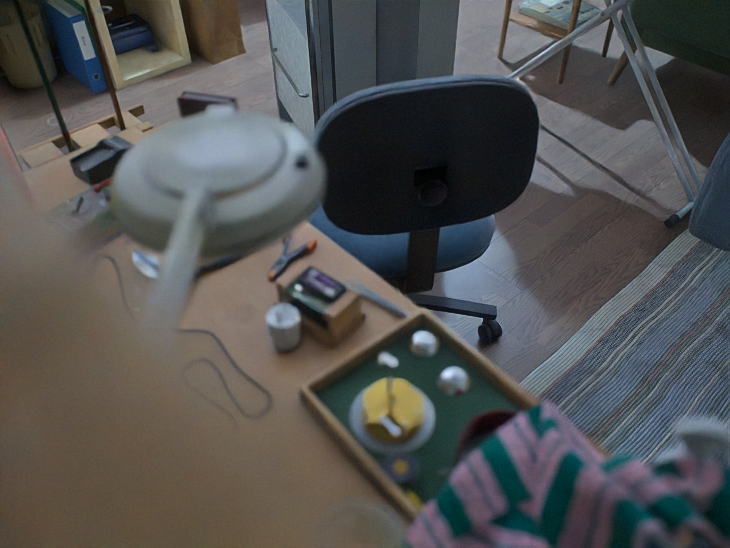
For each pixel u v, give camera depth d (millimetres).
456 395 705
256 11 3208
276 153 554
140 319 81
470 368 731
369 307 807
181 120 610
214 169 532
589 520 515
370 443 661
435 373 727
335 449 668
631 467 503
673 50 2422
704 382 1601
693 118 2461
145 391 73
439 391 710
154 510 63
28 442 69
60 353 77
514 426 617
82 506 64
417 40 1638
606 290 1833
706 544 438
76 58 2608
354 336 774
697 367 1634
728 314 1757
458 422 682
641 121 2451
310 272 778
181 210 513
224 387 74
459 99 990
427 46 1671
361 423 678
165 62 2767
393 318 793
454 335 744
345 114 966
